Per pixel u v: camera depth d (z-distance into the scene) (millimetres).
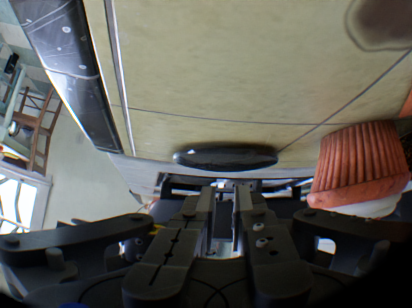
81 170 2501
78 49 108
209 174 293
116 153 254
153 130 179
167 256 55
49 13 93
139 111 154
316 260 66
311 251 70
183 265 51
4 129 1956
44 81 2603
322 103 127
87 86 134
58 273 53
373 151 130
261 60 101
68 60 116
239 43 95
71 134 2723
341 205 121
